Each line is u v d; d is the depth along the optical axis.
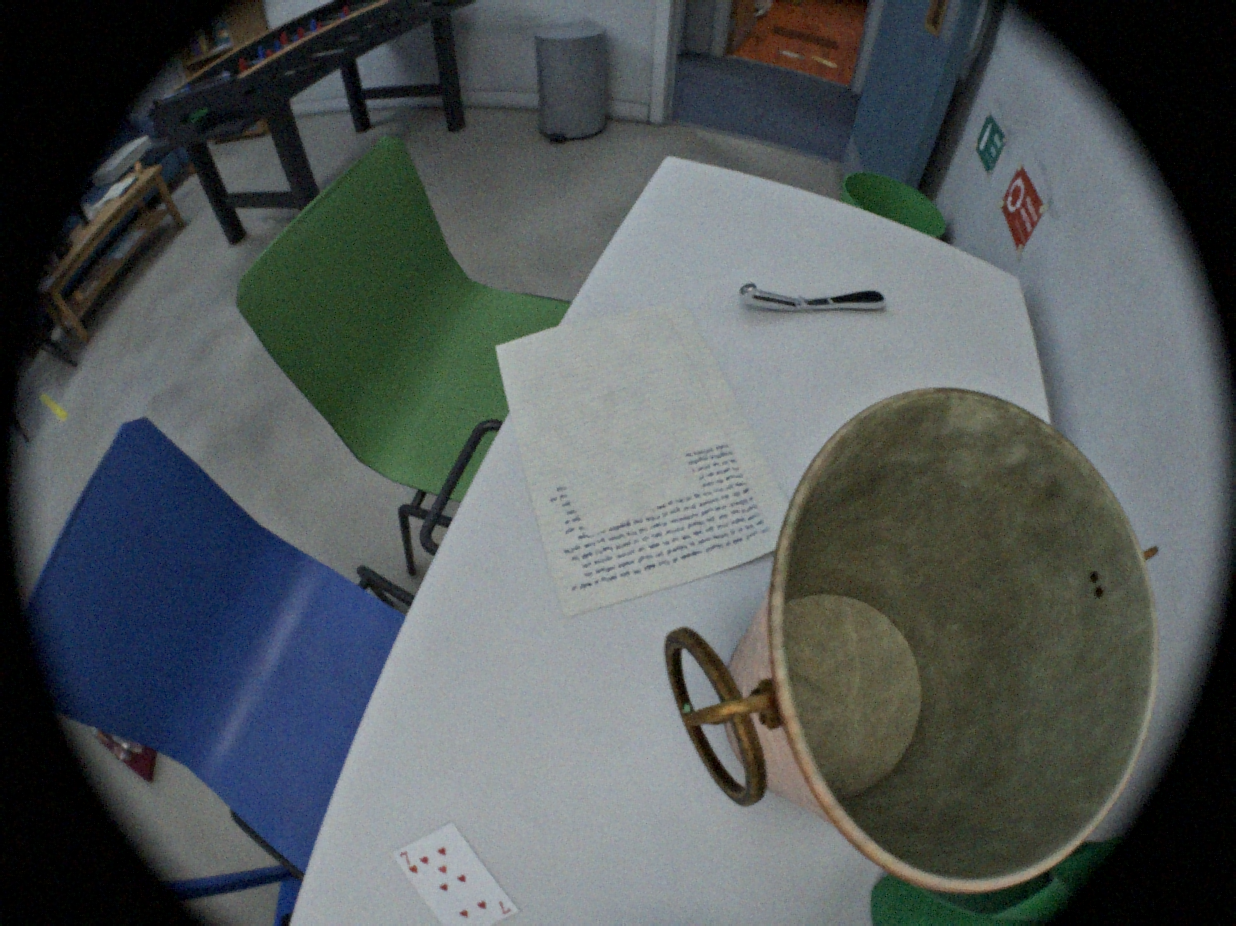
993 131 0.867
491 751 0.371
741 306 0.594
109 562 0.413
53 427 1.379
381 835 0.329
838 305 0.592
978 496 0.292
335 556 1.205
